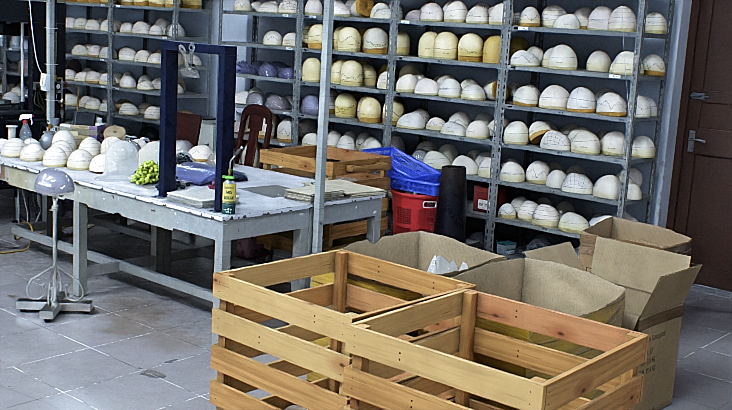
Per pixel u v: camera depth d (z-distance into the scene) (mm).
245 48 9244
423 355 2836
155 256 6153
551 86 6759
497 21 6930
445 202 6352
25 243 6987
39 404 4189
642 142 6566
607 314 3892
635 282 4686
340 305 3992
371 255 4606
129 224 7802
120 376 4565
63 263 6504
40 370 4578
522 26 6779
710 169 6775
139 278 6248
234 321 3475
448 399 3558
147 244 7169
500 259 4398
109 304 5662
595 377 2834
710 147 6743
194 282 6231
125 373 4604
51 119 6857
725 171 6708
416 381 3336
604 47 6992
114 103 10534
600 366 2849
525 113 7469
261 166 7436
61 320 5324
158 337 5139
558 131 6780
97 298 5765
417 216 6643
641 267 4669
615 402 2976
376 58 8370
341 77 7914
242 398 3486
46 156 6032
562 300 4299
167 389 4438
